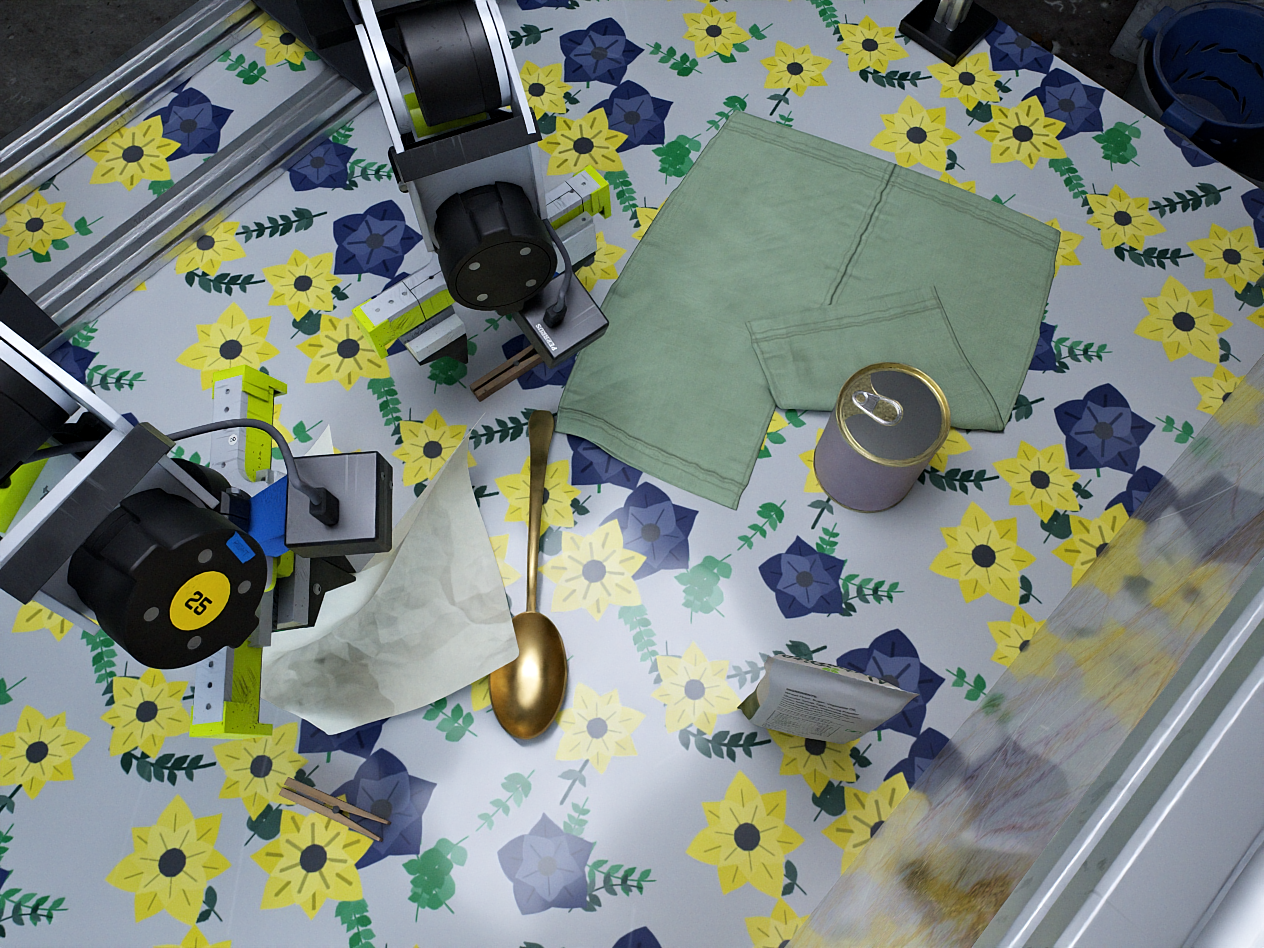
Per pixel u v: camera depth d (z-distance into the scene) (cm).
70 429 46.2
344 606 64.9
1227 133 151.5
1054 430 80.1
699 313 83.1
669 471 78.3
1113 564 68.1
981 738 62.0
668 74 91.7
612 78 91.5
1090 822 19.7
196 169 84.0
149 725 71.6
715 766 71.1
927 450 69.8
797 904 68.1
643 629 74.3
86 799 69.9
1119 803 19.7
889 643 74.2
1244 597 21.8
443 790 70.3
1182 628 42.3
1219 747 17.7
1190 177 88.4
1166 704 20.9
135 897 67.8
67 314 79.9
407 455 78.8
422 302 68.5
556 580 75.5
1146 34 155.7
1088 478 78.8
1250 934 17.5
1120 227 86.6
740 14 94.1
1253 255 85.8
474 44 53.8
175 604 41.7
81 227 85.5
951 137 89.7
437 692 71.4
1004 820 43.6
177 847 68.9
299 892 68.0
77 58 186.6
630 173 88.0
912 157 88.9
